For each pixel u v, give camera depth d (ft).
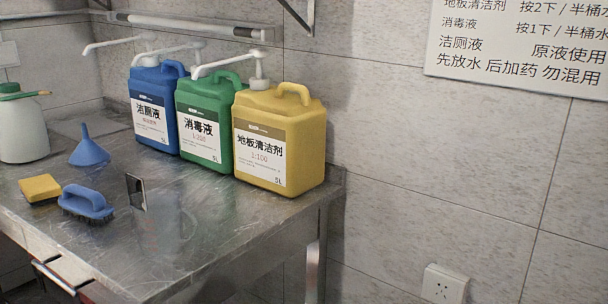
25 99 4.098
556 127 2.700
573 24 2.473
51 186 3.573
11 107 4.007
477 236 3.228
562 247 2.895
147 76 4.232
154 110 4.267
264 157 3.556
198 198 3.585
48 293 5.316
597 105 2.539
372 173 3.609
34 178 3.703
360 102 3.471
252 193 3.661
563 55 2.547
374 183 3.627
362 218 3.814
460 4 2.794
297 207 3.455
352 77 3.445
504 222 3.076
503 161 2.952
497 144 2.941
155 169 4.078
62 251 3.009
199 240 3.052
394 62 3.199
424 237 3.500
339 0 3.310
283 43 3.745
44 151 4.283
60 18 5.129
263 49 3.520
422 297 3.691
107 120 5.271
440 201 3.320
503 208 3.050
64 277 3.394
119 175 3.966
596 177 2.654
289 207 3.455
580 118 2.609
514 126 2.843
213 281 3.055
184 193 3.662
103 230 3.165
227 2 3.979
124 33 5.056
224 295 3.181
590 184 2.684
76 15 5.248
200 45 3.881
